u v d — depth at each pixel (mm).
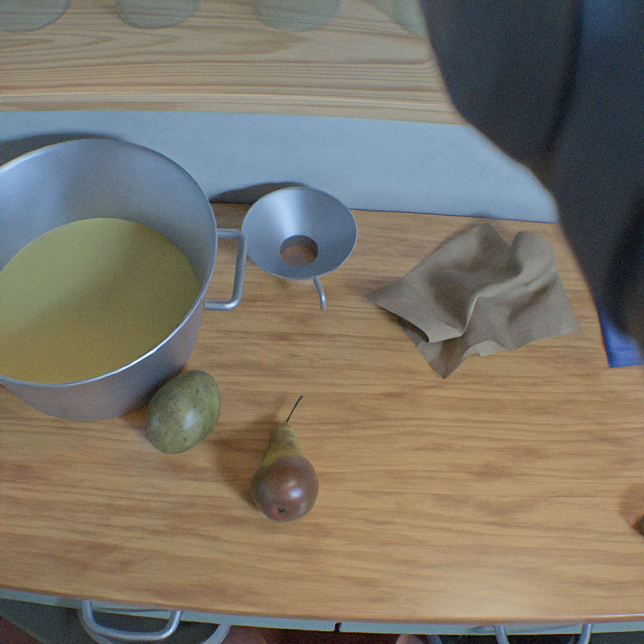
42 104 620
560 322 999
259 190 1075
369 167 1028
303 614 829
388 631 985
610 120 106
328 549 864
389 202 1084
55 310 952
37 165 939
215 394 895
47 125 977
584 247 123
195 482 897
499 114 129
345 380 966
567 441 933
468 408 952
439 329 951
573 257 134
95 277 976
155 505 882
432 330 945
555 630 976
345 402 952
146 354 797
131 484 893
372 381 966
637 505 894
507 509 891
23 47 640
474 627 955
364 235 1071
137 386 864
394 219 1086
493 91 125
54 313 950
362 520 882
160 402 872
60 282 971
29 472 894
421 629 969
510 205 1074
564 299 1018
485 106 130
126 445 916
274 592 839
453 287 996
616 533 877
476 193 1059
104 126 979
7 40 645
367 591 842
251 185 1067
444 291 1006
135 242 1003
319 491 897
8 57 634
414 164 1019
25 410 932
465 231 1080
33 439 915
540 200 1062
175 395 870
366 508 889
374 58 636
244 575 847
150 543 860
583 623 850
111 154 947
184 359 934
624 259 117
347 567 855
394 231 1076
